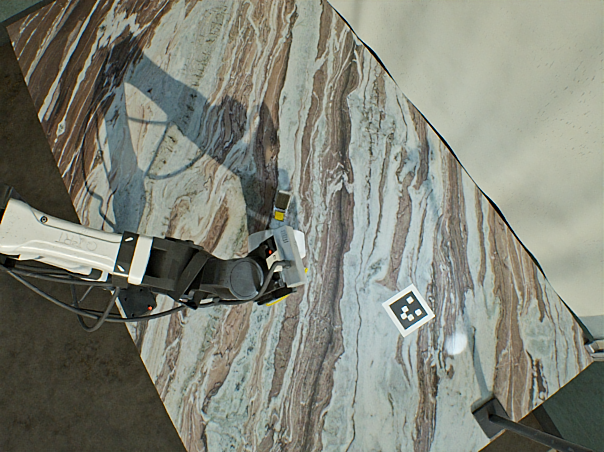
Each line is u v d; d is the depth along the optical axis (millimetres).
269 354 798
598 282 690
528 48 580
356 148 926
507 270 838
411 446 743
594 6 453
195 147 934
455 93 797
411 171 907
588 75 509
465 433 747
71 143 945
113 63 1012
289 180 905
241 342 805
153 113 964
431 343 798
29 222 444
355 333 807
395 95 966
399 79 952
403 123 943
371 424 756
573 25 493
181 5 1064
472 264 843
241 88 979
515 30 582
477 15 629
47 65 1017
